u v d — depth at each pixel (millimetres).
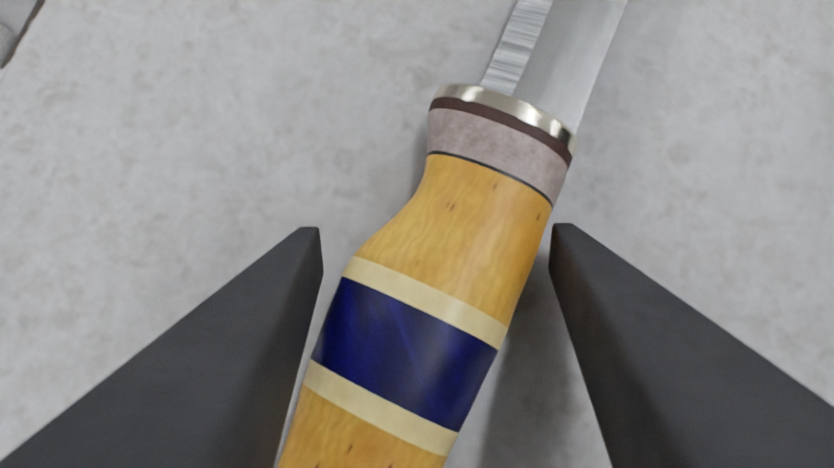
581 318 99
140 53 147
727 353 77
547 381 125
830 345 125
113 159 140
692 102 139
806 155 135
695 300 128
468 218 110
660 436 66
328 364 107
